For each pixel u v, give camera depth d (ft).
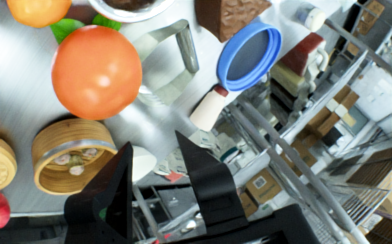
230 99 1.788
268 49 1.431
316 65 2.214
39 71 0.589
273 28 1.189
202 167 0.337
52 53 0.579
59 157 0.812
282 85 3.254
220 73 1.297
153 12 0.429
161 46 0.884
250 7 0.714
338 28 1.716
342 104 2.202
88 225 0.262
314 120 2.325
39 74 0.597
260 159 1.971
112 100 0.518
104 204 0.304
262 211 29.238
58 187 0.920
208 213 0.264
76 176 1.067
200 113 1.421
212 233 0.241
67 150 0.722
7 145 0.651
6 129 0.632
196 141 2.499
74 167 0.946
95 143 0.822
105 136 0.936
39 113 0.711
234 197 0.280
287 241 0.214
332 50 11.926
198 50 1.054
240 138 5.878
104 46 0.465
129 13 0.398
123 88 0.525
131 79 0.542
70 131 0.782
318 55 2.163
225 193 0.282
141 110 1.158
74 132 0.788
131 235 0.375
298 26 1.479
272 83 3.635
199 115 1.424
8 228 3.899
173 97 1.057
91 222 0.267
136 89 0.589
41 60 0.566
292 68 2.502
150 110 1.212
